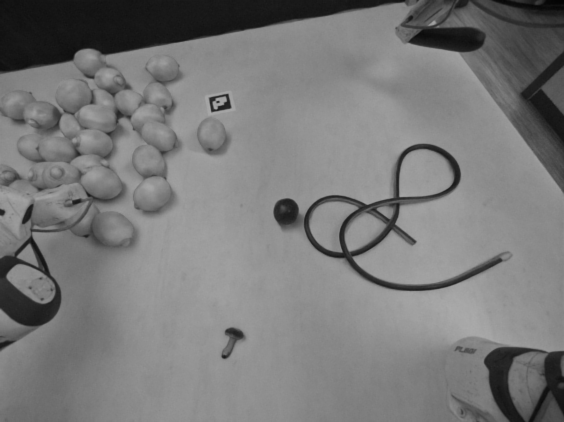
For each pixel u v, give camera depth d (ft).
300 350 1.800
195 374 1.763
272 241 2.110
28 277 1.281
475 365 1.541
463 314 1.857
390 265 2.007
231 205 2.247
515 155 2.355
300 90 2.743
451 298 1.901
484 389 1.439
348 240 2.094
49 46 2.863
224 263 2.052
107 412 1.695
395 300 1.907
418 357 1.762
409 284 1.914
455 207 2.177
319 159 2.402
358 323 1.855
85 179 2.056
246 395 1.708
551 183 2.236
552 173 5.374
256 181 2.332
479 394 1.457
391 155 2.395
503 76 6.462
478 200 2.195
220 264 2.050
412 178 2.295
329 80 2.787
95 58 2.745
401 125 2.525
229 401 1.698
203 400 1.704
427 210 2.174
